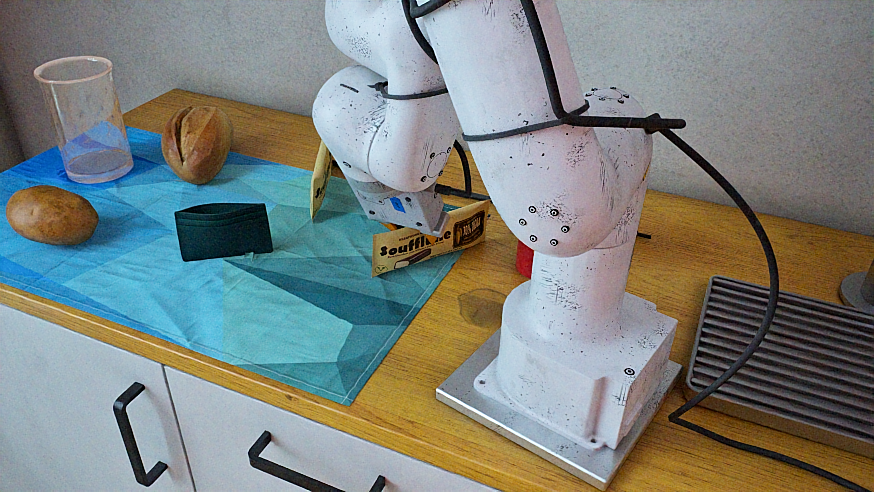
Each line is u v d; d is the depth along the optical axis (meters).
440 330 0.763
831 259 0.883
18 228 0.842
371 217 0.786
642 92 0.959
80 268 0.842
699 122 0.948
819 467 0.622
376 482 0.682
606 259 0.565
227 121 1.039
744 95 0.907
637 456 0.629
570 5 0.940
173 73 1.288
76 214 0.850
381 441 0.661
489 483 0.628
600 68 0.966
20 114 1.529
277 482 0.775
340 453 0.698
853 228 0.935
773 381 0.676
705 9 0.876
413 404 0.675
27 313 0.817
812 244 0.910
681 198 1.001
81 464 0.962
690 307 0.801
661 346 0.623
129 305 0.788
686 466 0.620
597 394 0.592
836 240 0.919
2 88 1.509
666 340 0.632
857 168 0.896
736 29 0.873
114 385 0.815
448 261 0.866
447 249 0.863
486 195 0.983
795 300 0.779
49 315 0.795
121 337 0.756
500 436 0.645
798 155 0.917
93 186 1.000
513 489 0.618
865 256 0.890
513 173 0.438
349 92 0.598
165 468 0.859
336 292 0.812
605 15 0.928
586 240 0.457
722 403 0.661
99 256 0.863
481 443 0.638
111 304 0.789
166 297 0.800
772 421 0.648
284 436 0.724
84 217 0.855
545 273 0.594
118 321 0.765
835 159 0.901
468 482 0.639
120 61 1.328
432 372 0.710
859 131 0.874
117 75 1.349
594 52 0.958
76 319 0.776
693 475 0.613
